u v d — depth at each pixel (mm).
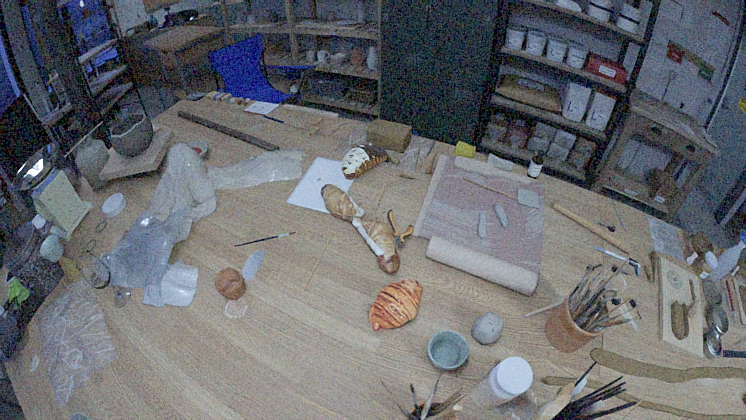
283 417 549
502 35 1715
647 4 1287
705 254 682
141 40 3304
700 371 483
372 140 1146
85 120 1688
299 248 853
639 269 758
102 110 2005
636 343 603
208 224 914
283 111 1387
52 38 1143
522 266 776
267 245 860
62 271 749
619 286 729
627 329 635
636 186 1972
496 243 831
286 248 853
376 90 2639
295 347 661
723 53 1063
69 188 846
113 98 2161
